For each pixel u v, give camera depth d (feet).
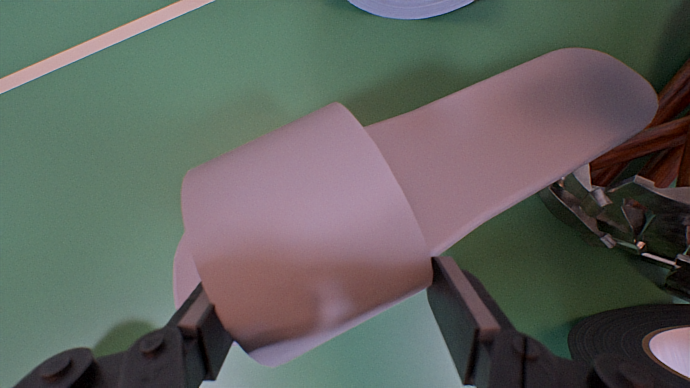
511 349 0.201
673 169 0.563
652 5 0.723
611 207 0.557
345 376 0.643
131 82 0.716
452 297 0.272
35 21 0.735
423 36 0.721
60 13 0.736
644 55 0.710
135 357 0.203
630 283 0.657
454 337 0.268
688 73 0.644
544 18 0.722
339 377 0.643
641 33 0.716
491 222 0.674
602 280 0.658
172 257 0.673
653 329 0.544
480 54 0.714
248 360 0.649
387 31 0.723
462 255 0.667
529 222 0.673
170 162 0.695
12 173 0.697
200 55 0.721
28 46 0.728
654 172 0.573
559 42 0.715
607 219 0.588
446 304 0.288
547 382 0.177
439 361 0.645
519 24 0.721
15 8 0.739
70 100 0.713
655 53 0.710
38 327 0.660
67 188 0.692
